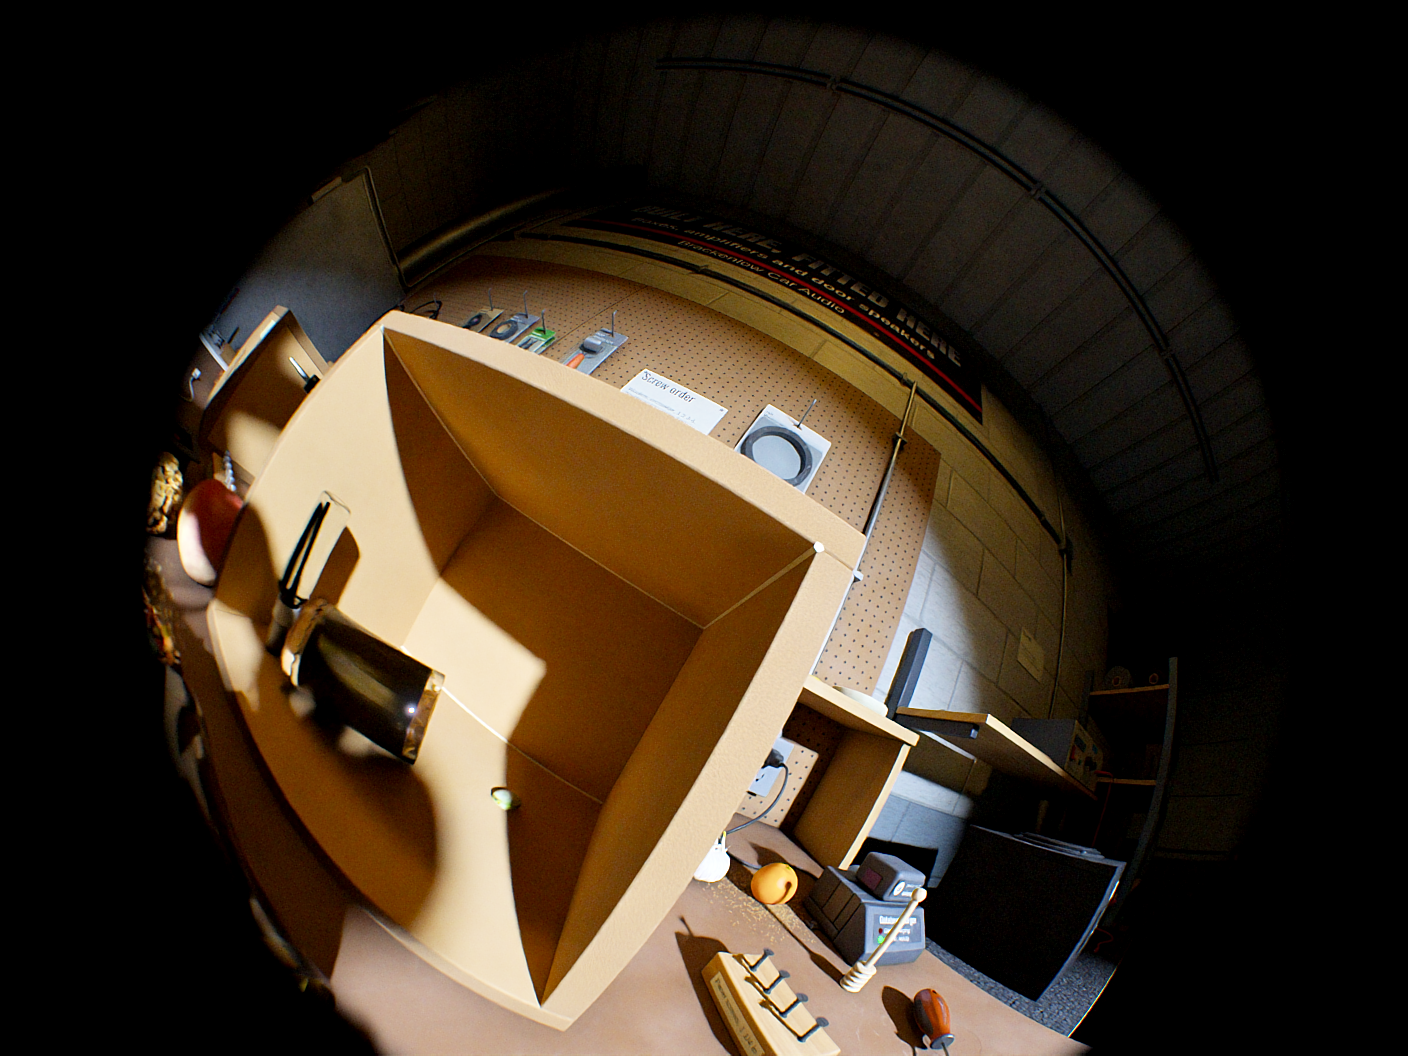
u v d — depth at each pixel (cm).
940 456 89.6
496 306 68.0
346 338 47.3
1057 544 106.8
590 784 29.6
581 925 8.2
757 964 11.8
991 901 24.7
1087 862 15.7
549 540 34.4
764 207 126.9
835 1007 9.7
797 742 59.8
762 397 77.2
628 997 7.9
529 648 31.4
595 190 102.0
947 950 23.2
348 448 11.9
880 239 119.0
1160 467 91.8
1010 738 40.8
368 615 20.3
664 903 7.3
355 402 10.5
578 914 9.6
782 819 55.5
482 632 30.4
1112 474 136.3
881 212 100.4
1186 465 67.6
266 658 6.4
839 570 11.0
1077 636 98.4
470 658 29.4
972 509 91.1
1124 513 145.9
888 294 124.3
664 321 77.9
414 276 64.5
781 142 73.2
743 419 74.0
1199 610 103.6
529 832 17.4
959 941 23.1
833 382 85.4
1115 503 149.3
